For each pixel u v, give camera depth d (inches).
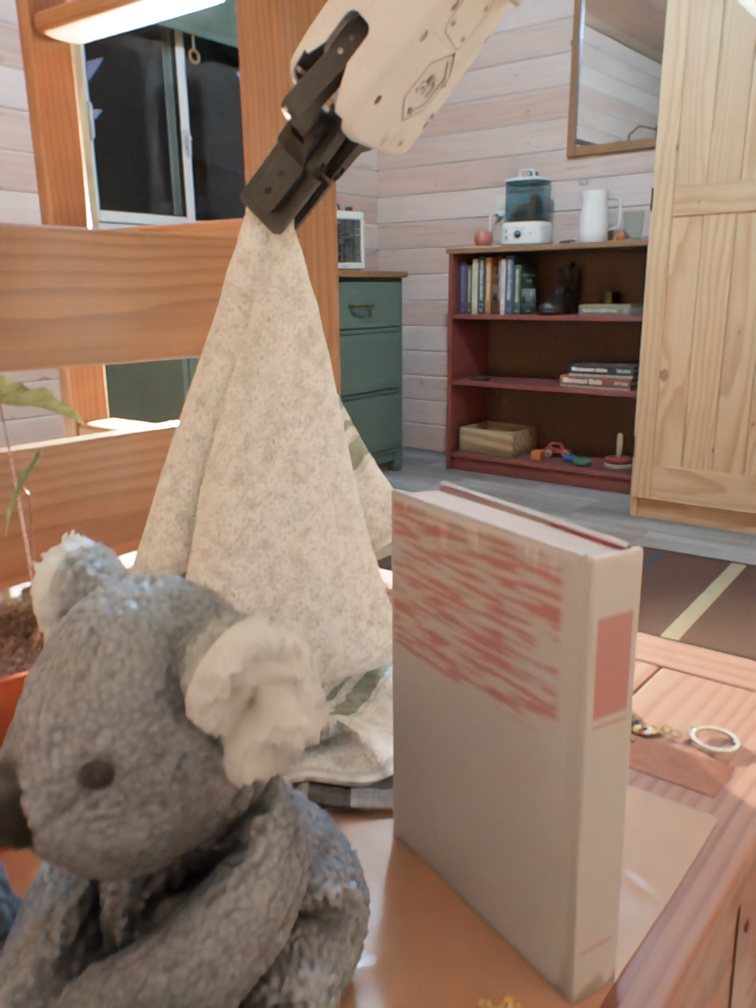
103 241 27.40
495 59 141.76
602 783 13.20
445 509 14.96
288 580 19.62
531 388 136.01
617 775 13.36
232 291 19.67
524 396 150.52
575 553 12.36
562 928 13.86
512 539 13.33
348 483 20.59
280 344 19.32
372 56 16.00
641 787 20.01
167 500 19.98
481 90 144.37
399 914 15.96
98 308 27.60
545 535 13.63
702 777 20.35
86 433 49.13
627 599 12.60
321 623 20.27
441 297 157.44
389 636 21.84
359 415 137.17
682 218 105.54
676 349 109.15
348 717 20.18
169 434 30.59
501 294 137.24
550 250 131.17
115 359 28.38
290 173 18.43
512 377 148.64
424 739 16.52
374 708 22.36
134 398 115.45
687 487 111.63
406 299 162.39
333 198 34.40
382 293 137.22
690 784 20.07
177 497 19.93
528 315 133.81
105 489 28.81
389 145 18.63
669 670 26.04
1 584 26.38
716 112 100.92
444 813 16.34
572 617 12.59
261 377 19.26
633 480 115.98
